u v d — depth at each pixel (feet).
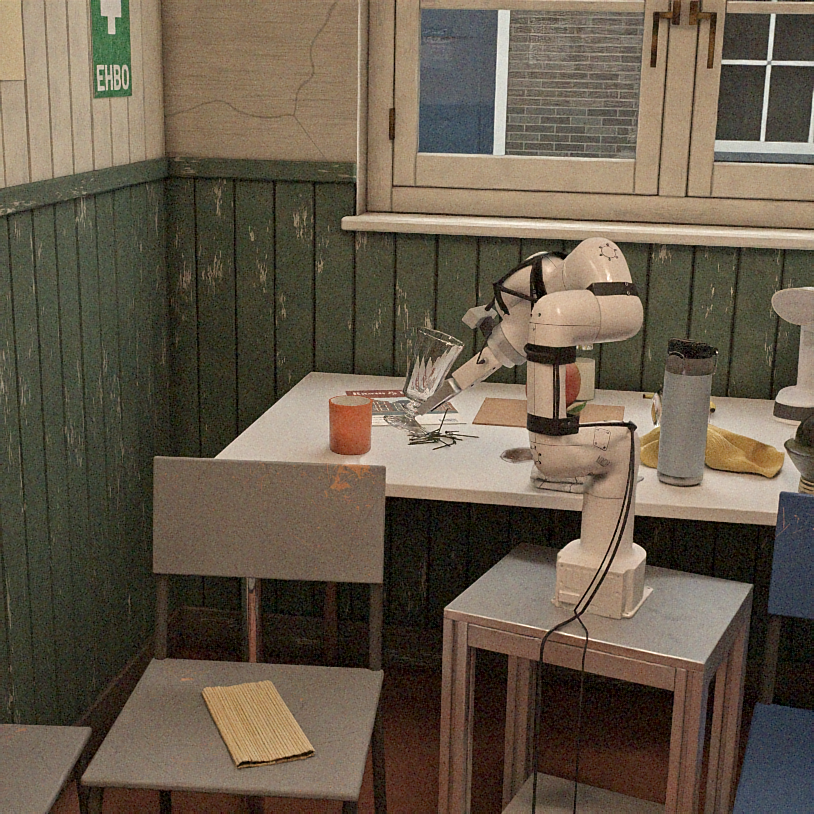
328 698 7.027
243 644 8.160
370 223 9.762
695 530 10.020
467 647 6.631
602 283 6.393
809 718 6.914
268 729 6.639
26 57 7.709
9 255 7.680
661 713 10.052
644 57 9.548
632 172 9.766
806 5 9.286
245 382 10.378
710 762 7.204
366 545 7.229
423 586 10.536
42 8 7.871
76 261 8.580
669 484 7.602
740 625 6.836
